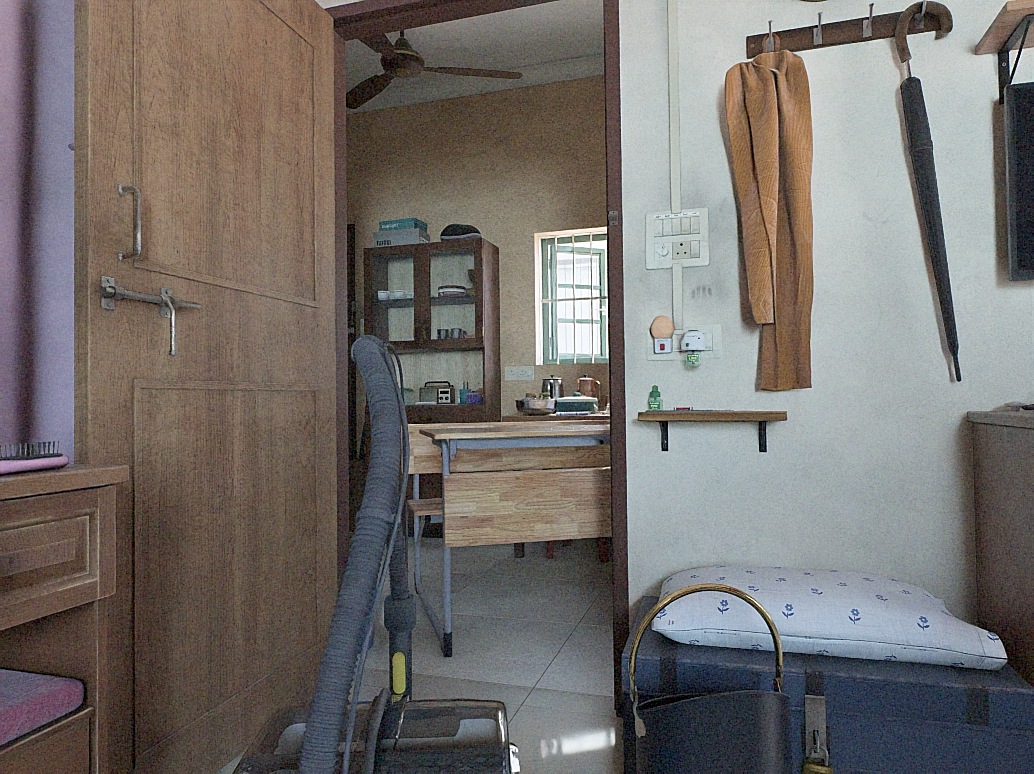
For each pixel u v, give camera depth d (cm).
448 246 419.7
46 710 95.2
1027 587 129.7
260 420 174.6
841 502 168.1
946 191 162.4
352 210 475.5
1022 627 132.4
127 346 135.2
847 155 169.0
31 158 134.6
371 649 235.8
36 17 136.1
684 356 179.0
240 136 169.1
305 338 194.7
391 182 466.9
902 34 161.2
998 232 159.1
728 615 136.6
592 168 425.5
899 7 166.1
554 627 256.0
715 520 176.8
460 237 424.4
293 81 191.3
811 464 170.2
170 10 147.7
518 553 367.9
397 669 119.1
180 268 149.1
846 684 125.2
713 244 178.1
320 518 200.5
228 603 161.9
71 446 141.6
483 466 317.4
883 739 123.4
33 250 134.7
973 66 161.2
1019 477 132.5
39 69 136.5
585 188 426.6
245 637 167.5
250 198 172.4
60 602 95.0
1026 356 157.1
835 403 168.8
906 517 163.8
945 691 120.8
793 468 171.5
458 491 228.0
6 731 89.9
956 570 160.5
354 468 447.1
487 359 417.1
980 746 119.2
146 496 139.1
